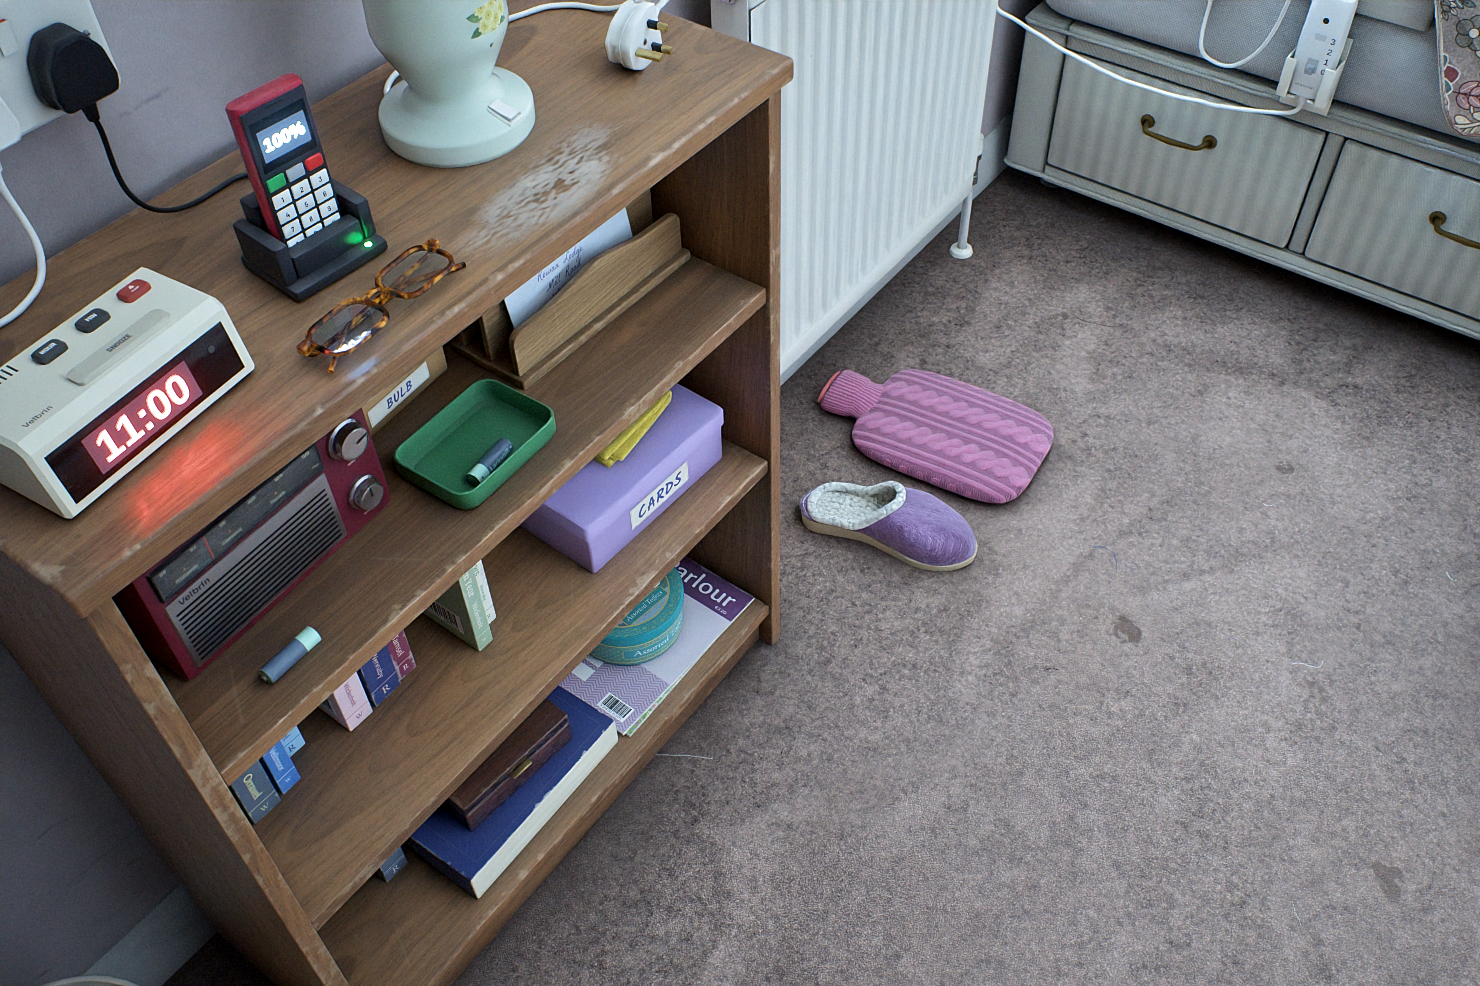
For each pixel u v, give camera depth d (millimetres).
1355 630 1688
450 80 959
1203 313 2113
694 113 1037
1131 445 1918
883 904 1452
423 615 1303
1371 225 1972
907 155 1839
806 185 1632
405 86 1021
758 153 1154
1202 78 1995
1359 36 1805
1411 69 1792
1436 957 1400
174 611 914
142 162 979
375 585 1023
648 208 1270
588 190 969
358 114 1046
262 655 980
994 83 2226
